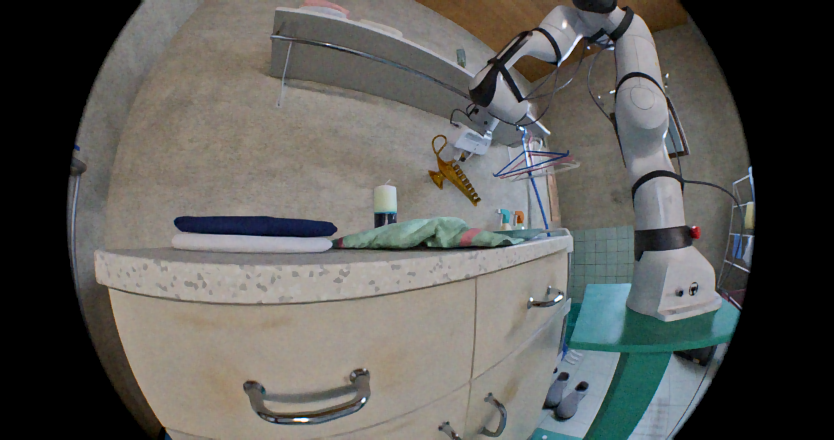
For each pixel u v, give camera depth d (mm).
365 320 157
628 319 174
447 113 818
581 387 530
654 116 127
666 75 418
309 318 134
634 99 146
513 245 270
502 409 200
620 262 1032
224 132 403
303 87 539
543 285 336
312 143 551
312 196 541
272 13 450
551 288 343
